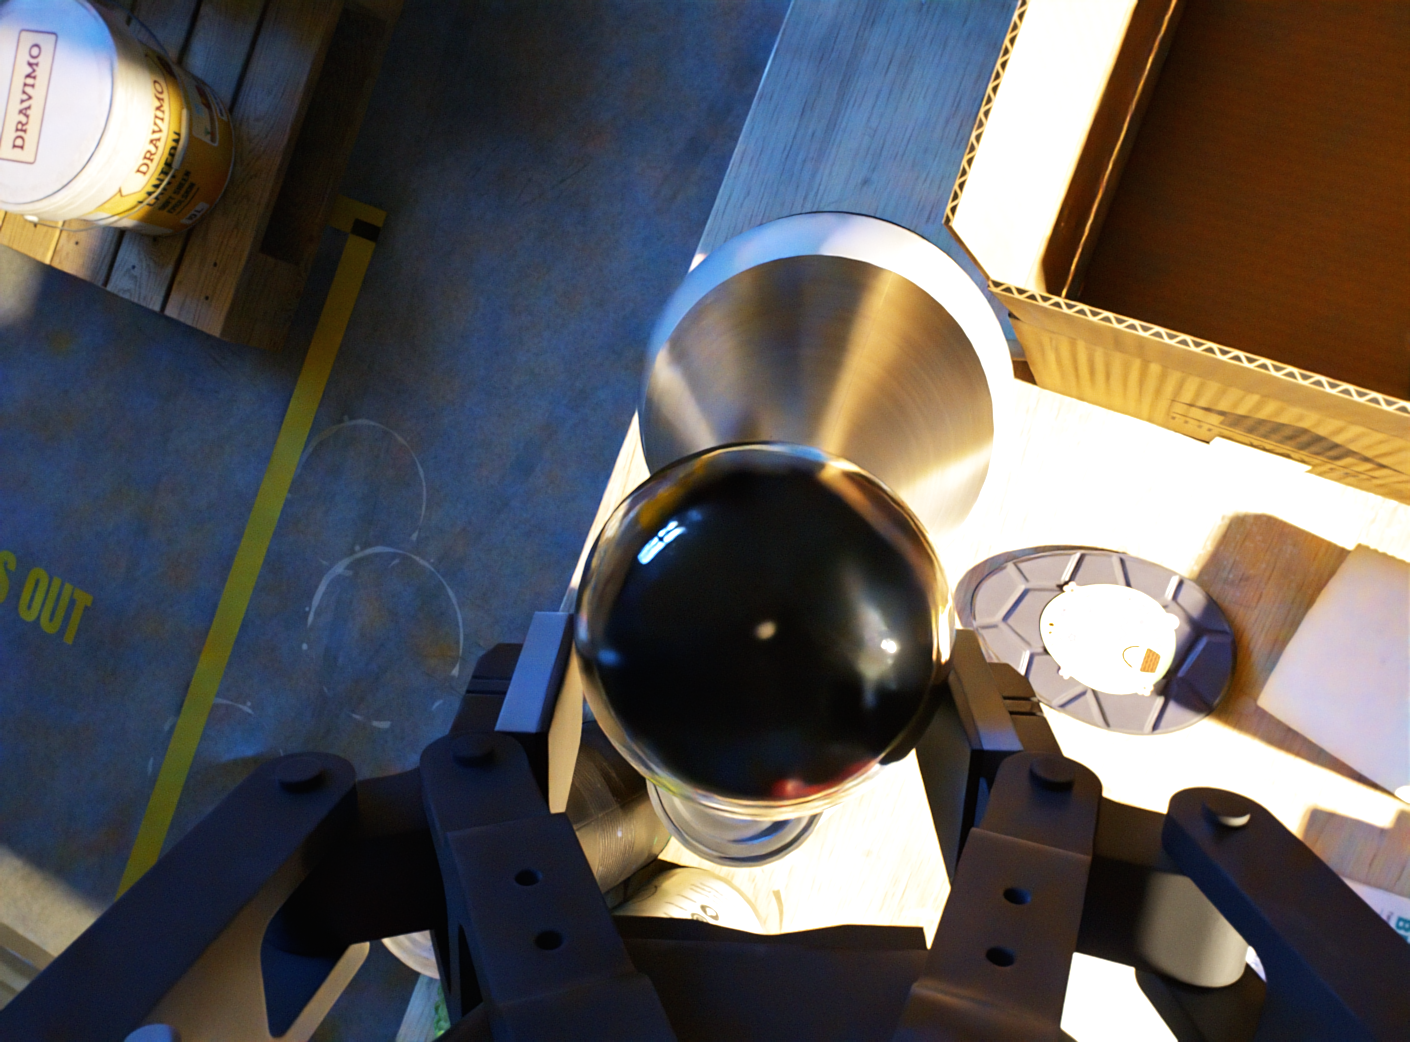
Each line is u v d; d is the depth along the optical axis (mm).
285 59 1756
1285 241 674
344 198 1889
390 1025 1836
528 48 1800
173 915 115
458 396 1823
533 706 156
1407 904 649
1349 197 665
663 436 275
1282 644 674
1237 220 682
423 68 1853
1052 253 530
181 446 1972
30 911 2045
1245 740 679
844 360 247
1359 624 618
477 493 1810
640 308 1739
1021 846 123
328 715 1879
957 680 167
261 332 1860
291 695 1900
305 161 1887
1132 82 579
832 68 757
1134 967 141
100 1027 102
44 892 2037
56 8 1569
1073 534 709
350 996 1857
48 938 2033
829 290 268
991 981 104
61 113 1561
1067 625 698
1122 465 701
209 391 1958
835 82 757
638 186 1743
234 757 1929
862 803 742
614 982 100
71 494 2038
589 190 1766
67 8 1564
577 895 113
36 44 1576
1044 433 715
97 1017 103
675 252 1724
